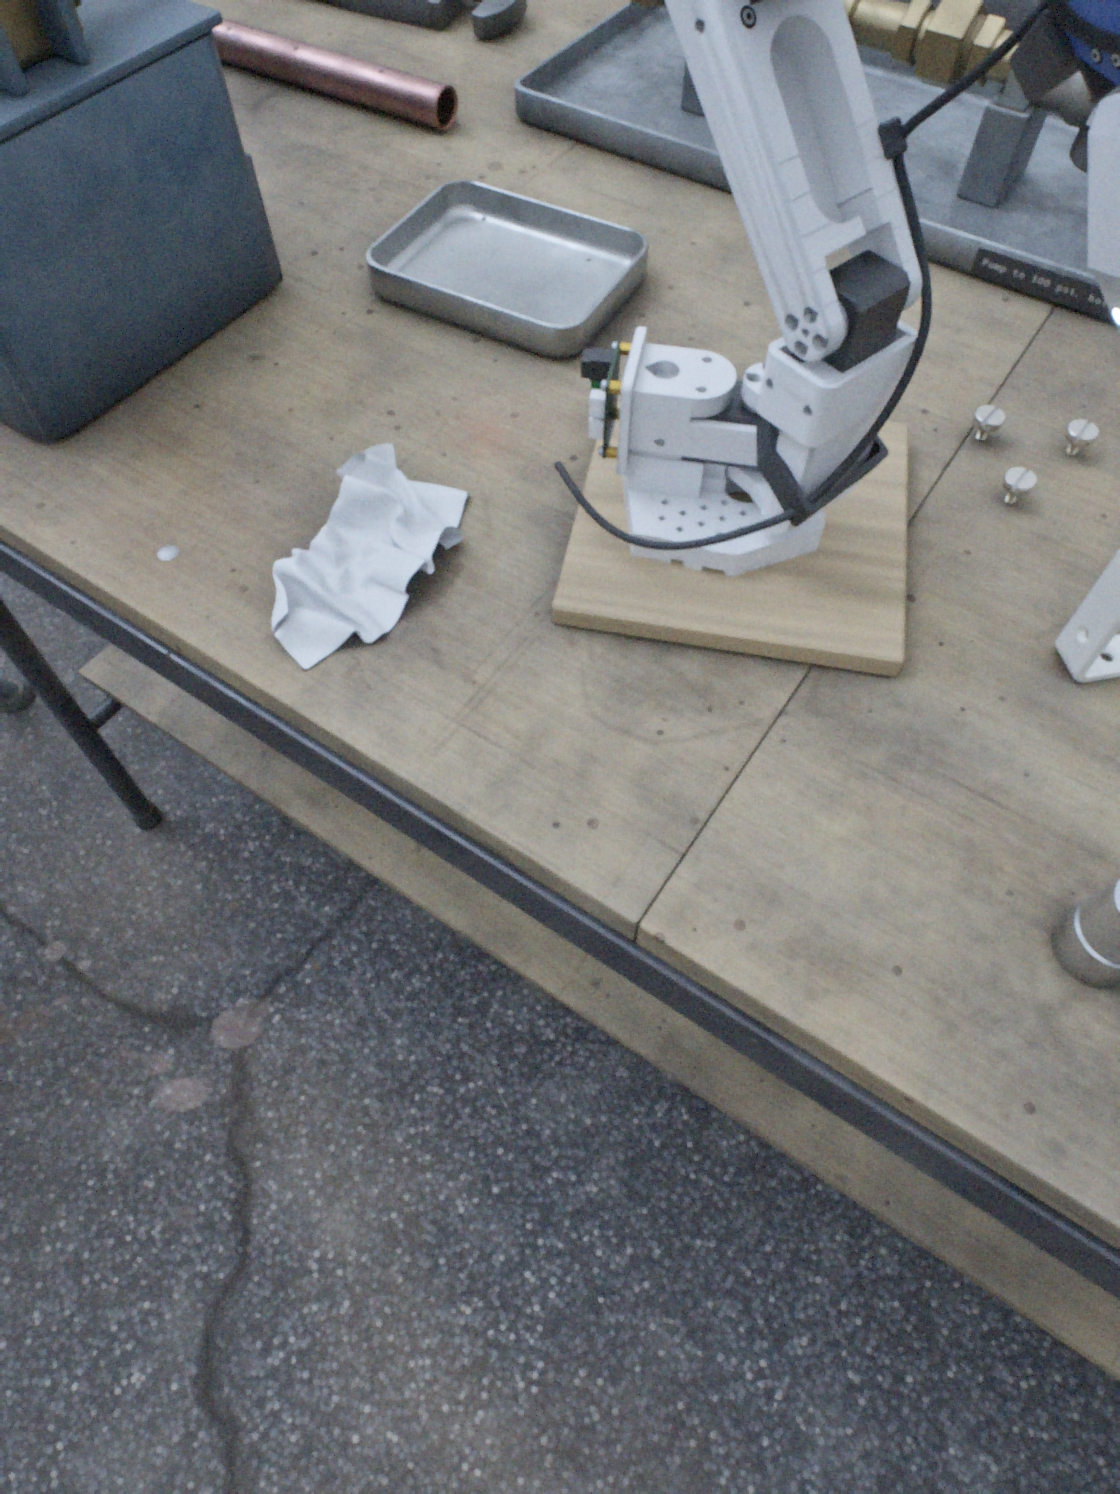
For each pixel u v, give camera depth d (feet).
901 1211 2.810
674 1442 3.241
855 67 1.093
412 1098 3.840
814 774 1.361
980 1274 2.722
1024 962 1.213
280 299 1.968
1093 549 1.582
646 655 1.476
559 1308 3.451
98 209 1.578
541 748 1.389
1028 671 1.452
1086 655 1.384
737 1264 3.519
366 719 1.418
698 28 1.048
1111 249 0.818
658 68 2.450
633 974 1.355
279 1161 3.720
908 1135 1.185
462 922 3.297
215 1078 3.888
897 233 1.154
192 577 1.569
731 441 1.402
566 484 1.552
